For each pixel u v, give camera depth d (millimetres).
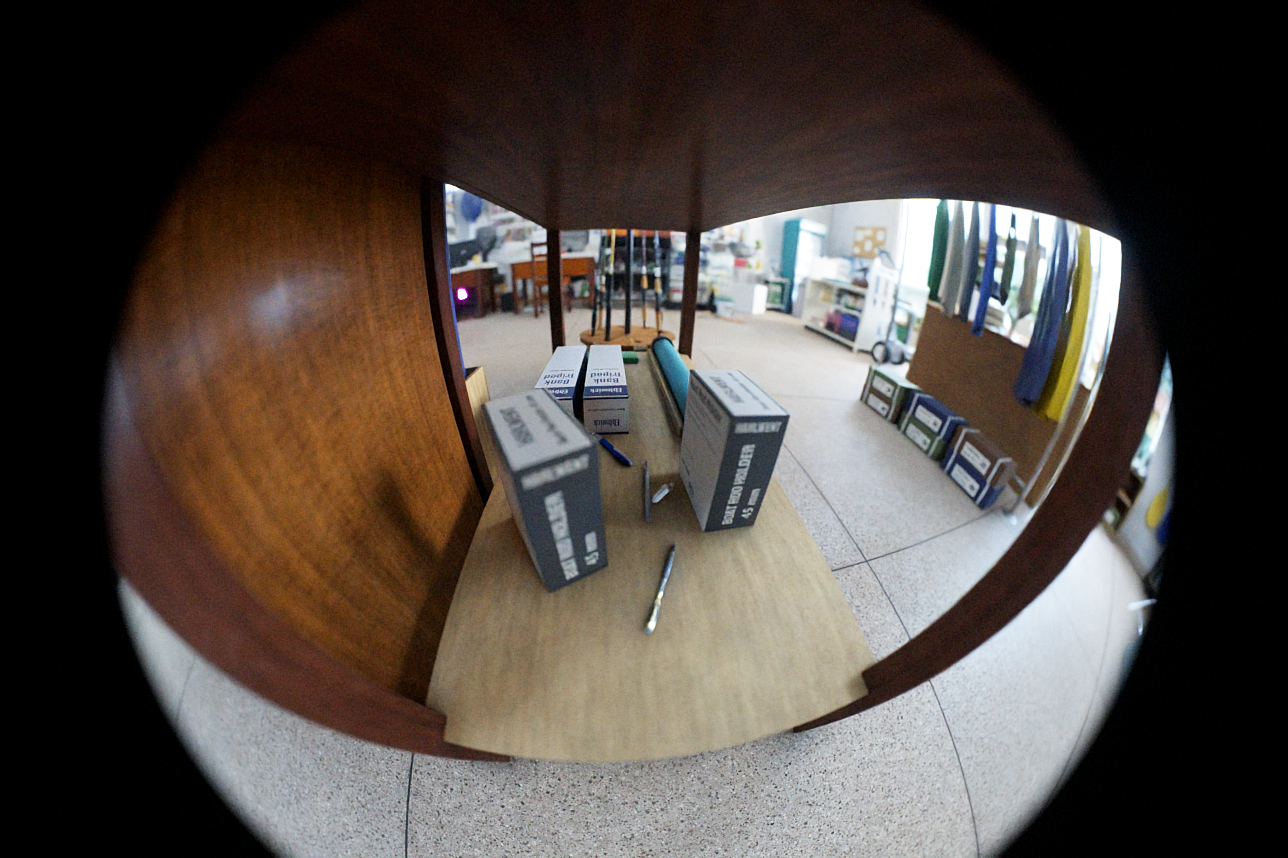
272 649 51
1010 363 741
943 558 557
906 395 1172
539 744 187
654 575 362
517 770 267
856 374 1970
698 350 2041
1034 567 68
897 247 2880
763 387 1511
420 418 351
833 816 164
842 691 214
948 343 1193
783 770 262
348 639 167
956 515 690
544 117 139
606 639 290
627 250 1220
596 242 4476
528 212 515
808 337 3037
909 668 163
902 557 590
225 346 59
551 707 221
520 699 223
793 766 264
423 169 174
